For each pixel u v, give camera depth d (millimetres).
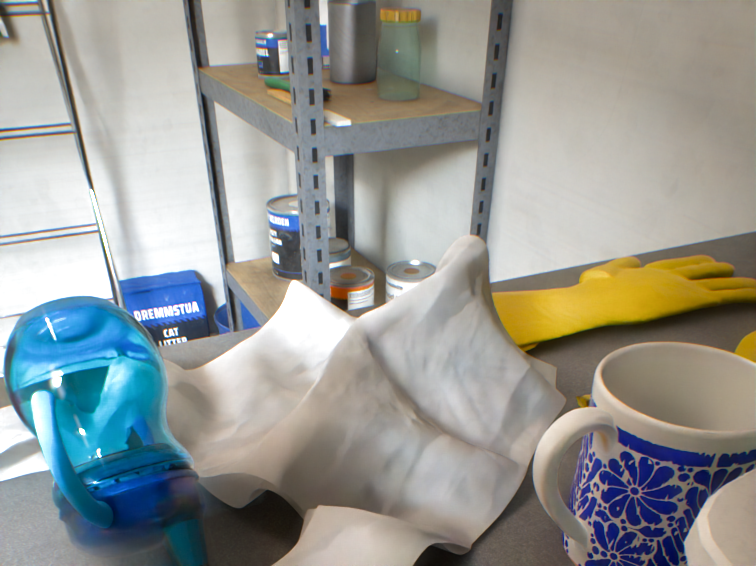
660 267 628
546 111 1076
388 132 1117
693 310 578
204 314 2168
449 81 1277
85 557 371
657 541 322
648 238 967
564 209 1101
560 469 428
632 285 581
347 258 1518
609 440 306
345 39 1285
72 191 1955
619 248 1021
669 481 300
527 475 424
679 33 837
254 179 2134
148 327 2124
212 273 2256
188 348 550
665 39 857
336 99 1226
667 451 291
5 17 1677
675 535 318
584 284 599
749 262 681
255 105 1216
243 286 1668
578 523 341
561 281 648
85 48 1775
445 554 371
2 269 2001
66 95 1663
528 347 535
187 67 1889
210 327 2365
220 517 395
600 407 309
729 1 772
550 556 370
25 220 1951
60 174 1918
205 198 2109
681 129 872
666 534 318
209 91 1442
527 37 1067
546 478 309
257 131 2056
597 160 1011
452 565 365
